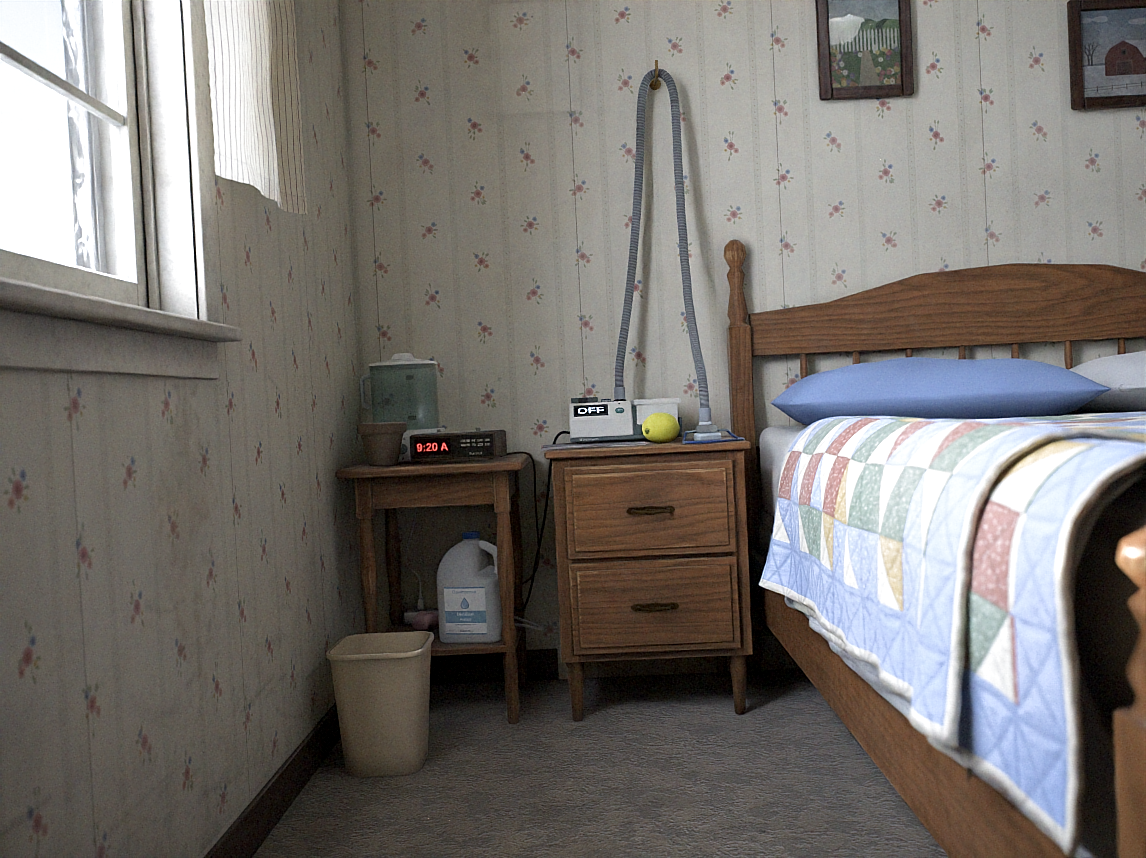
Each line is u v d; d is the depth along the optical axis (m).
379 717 2.070
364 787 2.027
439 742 2.278
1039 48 2.696
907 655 1.128
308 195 2.324
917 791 1.285
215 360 1.662
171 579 1.480
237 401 1.792
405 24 2.724
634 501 2.325
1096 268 2.660
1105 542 0.857
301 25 2.335
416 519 2.749
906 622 1.130
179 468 1.528
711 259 2.722
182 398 1.551
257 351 1.913
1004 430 1.058
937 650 0.997
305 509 2.179
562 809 1.869
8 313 1.074
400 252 2.736
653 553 2.333
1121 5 2.662
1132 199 2.699
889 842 1.668
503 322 2.735
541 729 2.334
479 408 2.741
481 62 2.722
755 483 2.670
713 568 2.325
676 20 2.711
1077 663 0.796
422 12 2.722
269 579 1.919
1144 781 0.703
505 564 2.369
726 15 2.709
